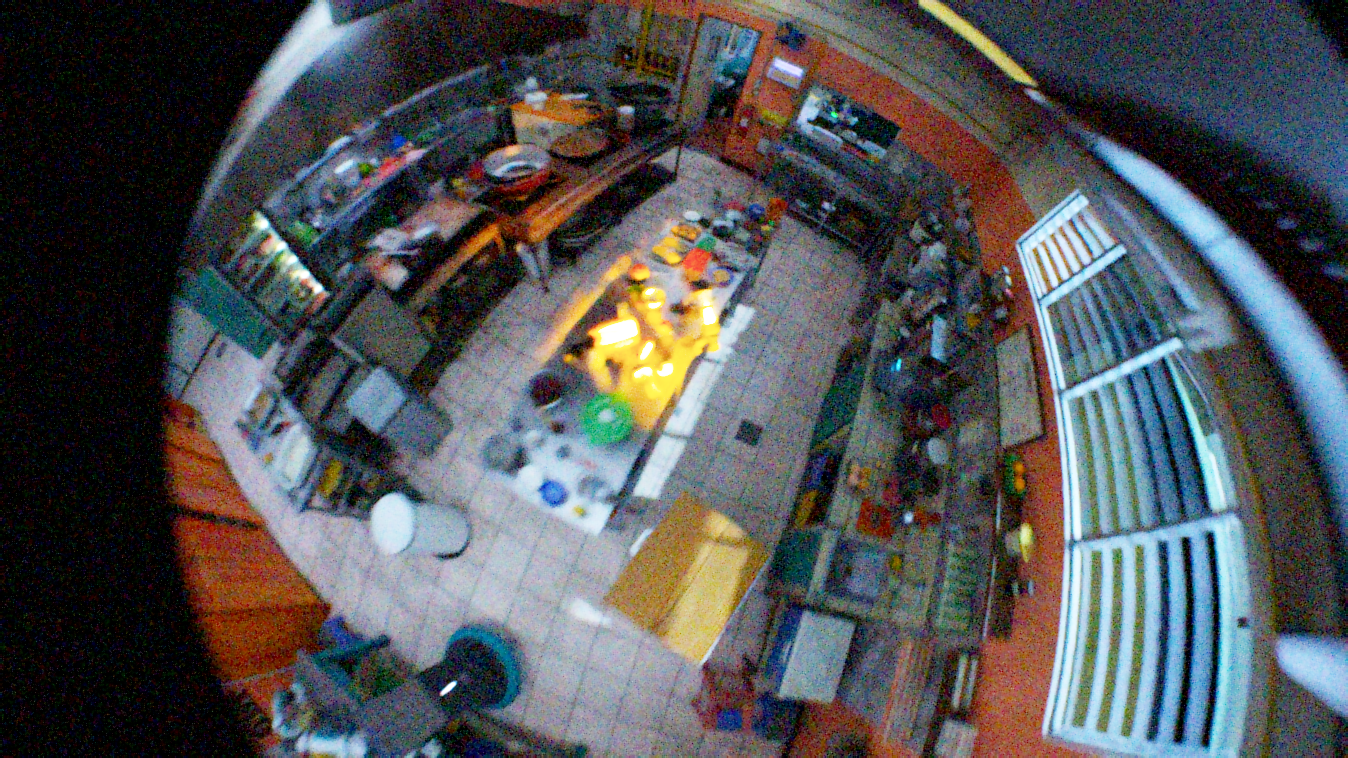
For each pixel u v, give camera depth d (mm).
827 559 1759
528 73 2001
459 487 1618
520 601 1583
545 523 1865
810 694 1527
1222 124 174
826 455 2679
